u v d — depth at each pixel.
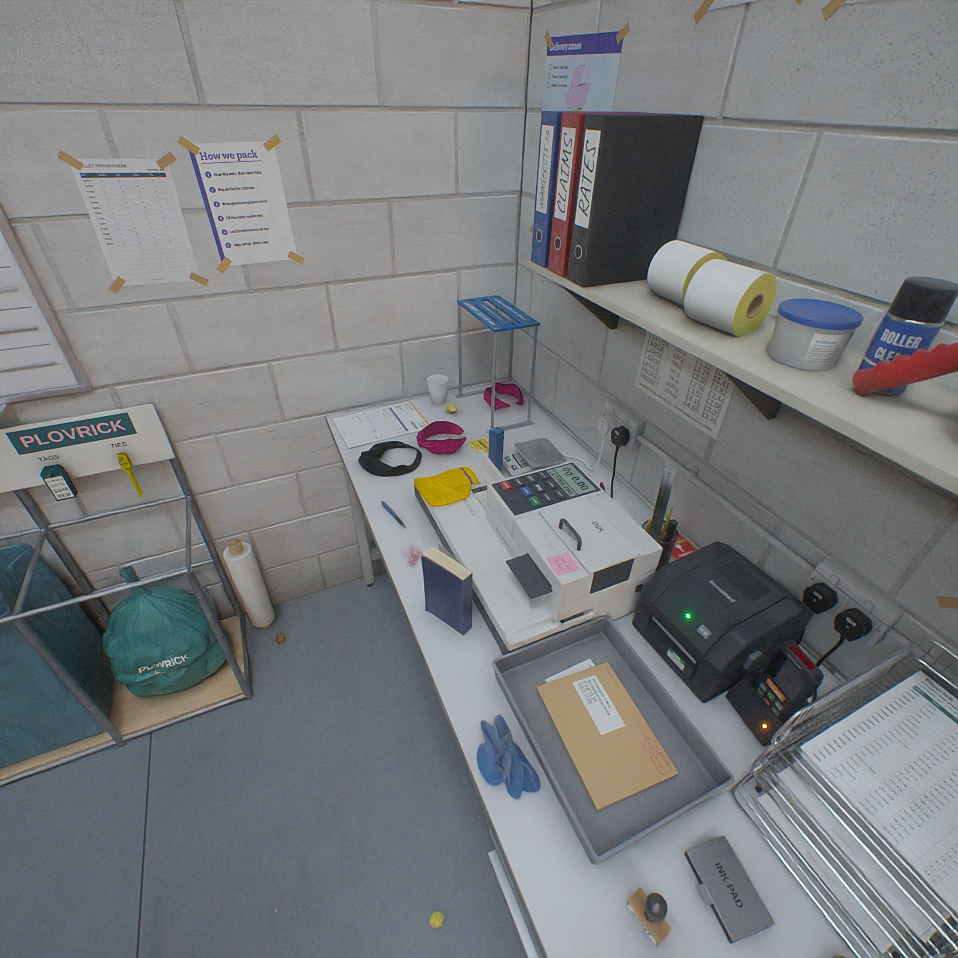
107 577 1.853
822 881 0.761
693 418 1.230
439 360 1.920
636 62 1.136
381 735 1.813
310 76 1.306
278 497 1.963
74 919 1.400
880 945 0.697
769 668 0.910
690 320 0.961
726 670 0.918
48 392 1.437
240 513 1.933
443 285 1.764
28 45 1.086
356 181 1.479
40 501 1.610
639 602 1.073
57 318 1.368
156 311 1.454
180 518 1.842
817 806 0.751
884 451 0.634
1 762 1.651
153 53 1.169
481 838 1.566
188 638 1.749
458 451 1.663
